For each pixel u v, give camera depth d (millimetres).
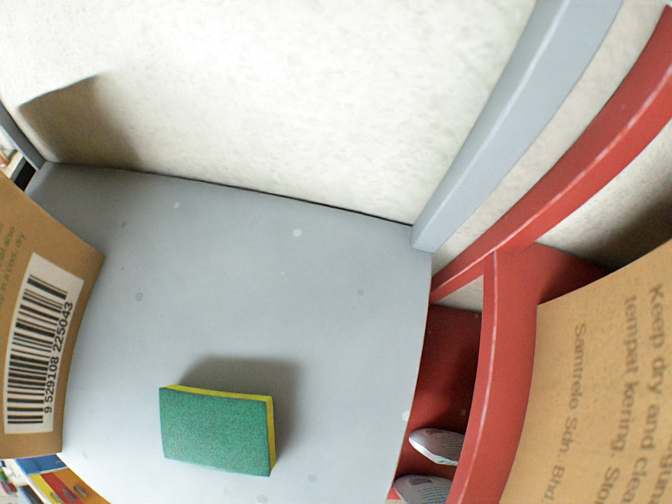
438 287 368
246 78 159
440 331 512
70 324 189
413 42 115
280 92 169
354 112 174
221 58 144
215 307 235
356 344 231
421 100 151
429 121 165
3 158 225
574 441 99
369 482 175
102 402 175
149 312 225
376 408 207
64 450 127
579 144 121
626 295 103
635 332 86
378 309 246
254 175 272
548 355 173
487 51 104
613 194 146
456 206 194
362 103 166
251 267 255
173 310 229
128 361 201
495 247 233
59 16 64
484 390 184
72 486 543
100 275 234
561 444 109
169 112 197
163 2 94
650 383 57
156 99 182
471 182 166
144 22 106
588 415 99
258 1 103
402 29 109
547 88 85
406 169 216
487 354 200
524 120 108
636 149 78
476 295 450
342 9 105
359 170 232
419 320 243
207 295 239
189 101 184
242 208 282
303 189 278
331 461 184
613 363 97
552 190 153
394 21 106
